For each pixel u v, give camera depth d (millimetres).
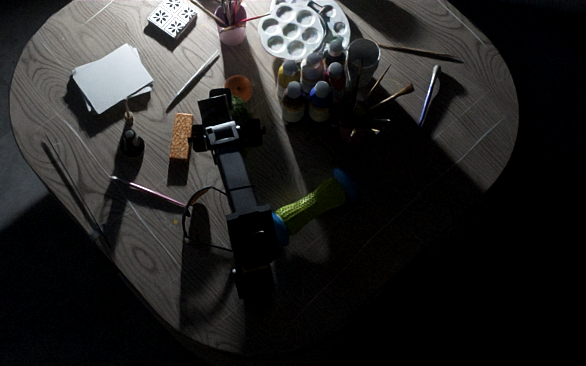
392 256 2431
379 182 2497
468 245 3200
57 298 3232
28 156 2584
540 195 3240
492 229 3212
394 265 2423
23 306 3230
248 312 2408
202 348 2425
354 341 3121
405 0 2666
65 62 2669
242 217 2026
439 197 2474
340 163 2521
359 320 2425
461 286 3156
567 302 3114
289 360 2425
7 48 3554
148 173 2547
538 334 3086
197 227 2489
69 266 3266
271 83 2608
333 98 2515
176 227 2493
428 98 2553
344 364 3099
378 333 3124
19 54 3543
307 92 2554
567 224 3200
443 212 2460
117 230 2500
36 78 2659
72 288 3240
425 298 3152
